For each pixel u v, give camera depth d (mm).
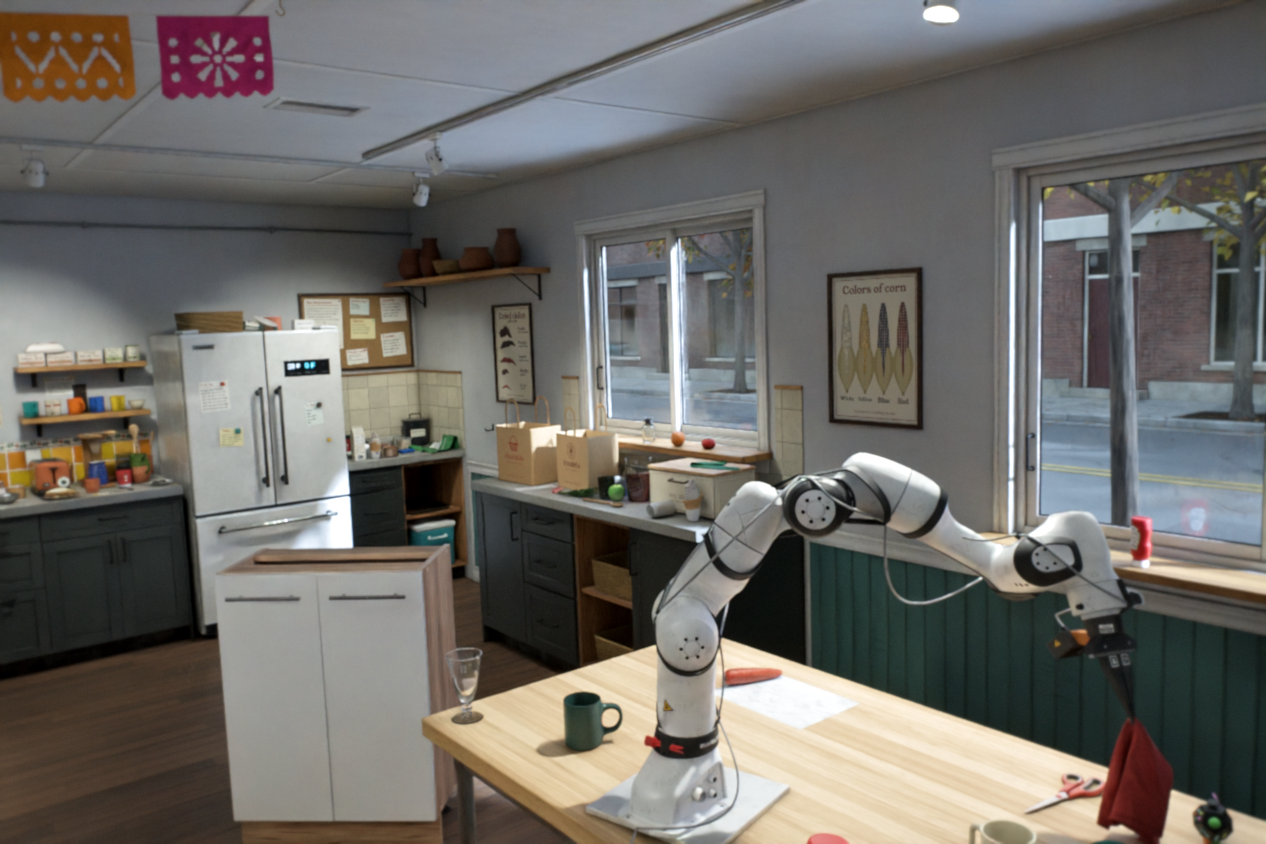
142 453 5682
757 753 2017
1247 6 2757
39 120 3725
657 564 4114
